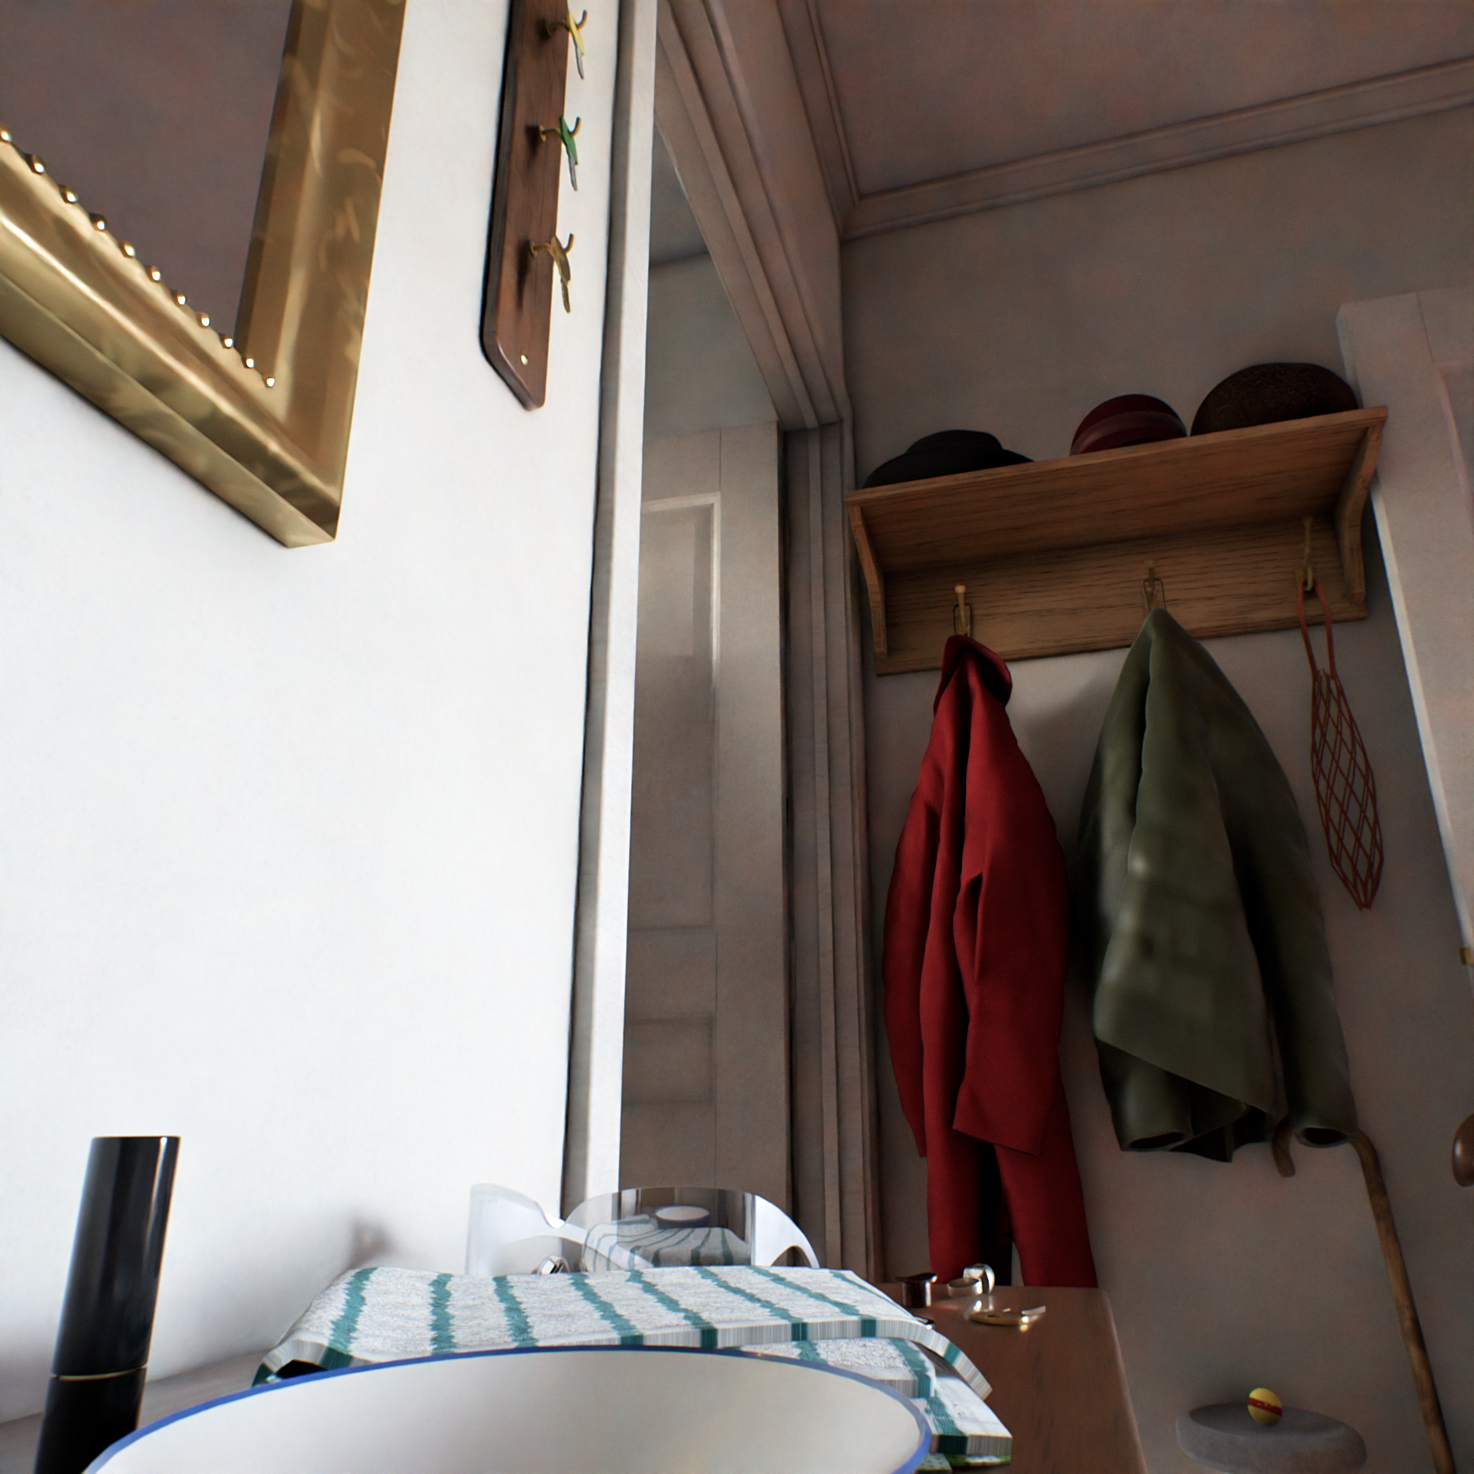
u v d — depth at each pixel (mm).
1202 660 1630
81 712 354
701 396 2176
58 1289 328
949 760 1676
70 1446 238
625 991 1709
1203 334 1920
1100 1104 1596
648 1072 1666
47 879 336
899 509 1726
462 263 633
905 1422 178
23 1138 321
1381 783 1623
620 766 763
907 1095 1580
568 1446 213
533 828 659
